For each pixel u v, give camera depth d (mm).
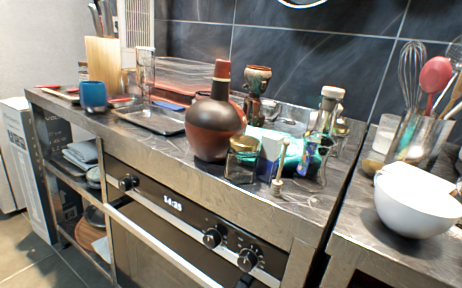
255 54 982
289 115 950
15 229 1344
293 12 857
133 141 603
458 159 652
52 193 1121
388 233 379
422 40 683
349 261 365
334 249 374
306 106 923
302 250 410
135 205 690
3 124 1250
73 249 1271
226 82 485
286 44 902
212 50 1092
